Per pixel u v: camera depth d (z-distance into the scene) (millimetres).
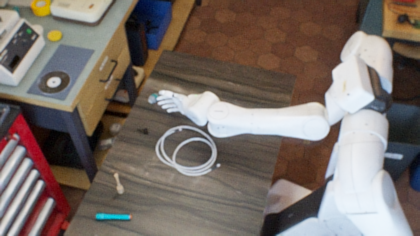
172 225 1420
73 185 2162
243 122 1377
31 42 1632
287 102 1747
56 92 1550
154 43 2726
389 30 1893
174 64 1899
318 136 1348
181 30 2903
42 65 1647
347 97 977
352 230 1342
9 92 1562
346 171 928
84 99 1642
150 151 1608
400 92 2732
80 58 1662
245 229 1406
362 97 964
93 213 1453
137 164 1573
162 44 2807
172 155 1595
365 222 922
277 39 3073
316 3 3327
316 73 2852
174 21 2953
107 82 1823
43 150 2227
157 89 1806
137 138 1647
